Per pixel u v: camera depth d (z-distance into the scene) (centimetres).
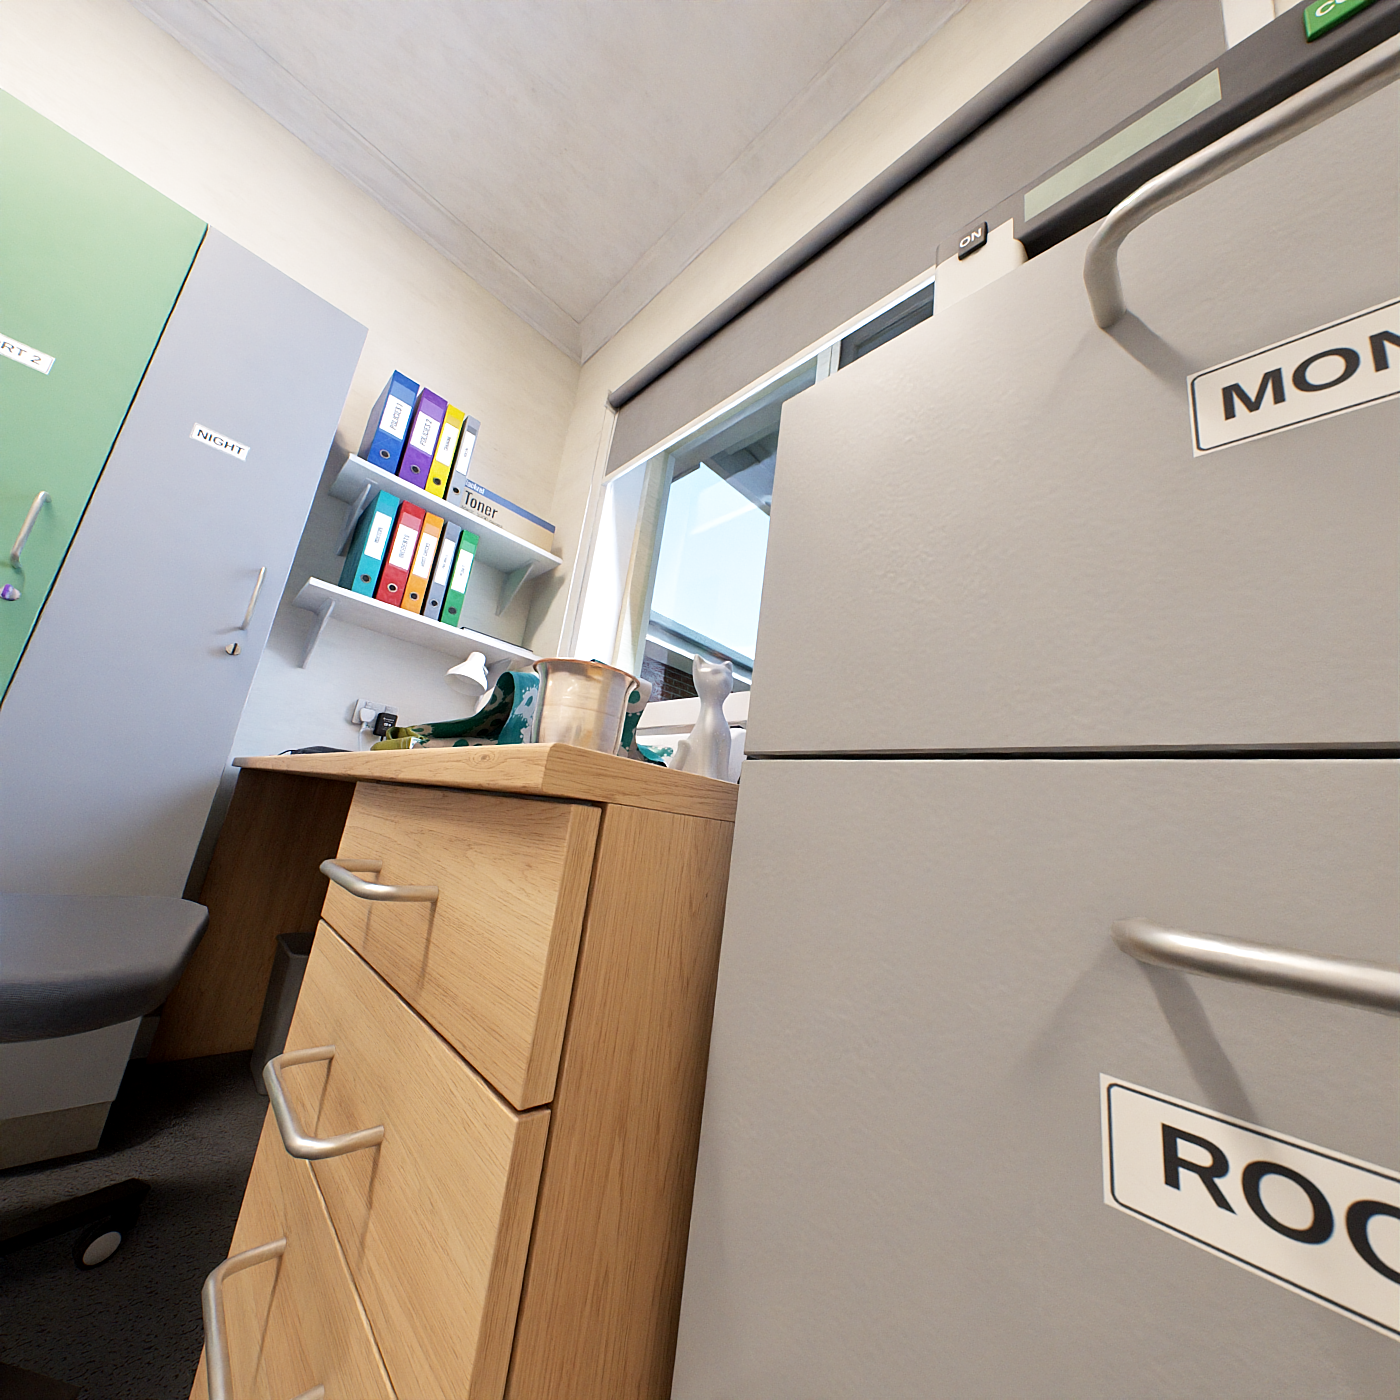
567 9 135.7
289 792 146.0
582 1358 24.4
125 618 98.2
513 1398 22.1
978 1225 17.4
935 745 22.2
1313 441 16.4
